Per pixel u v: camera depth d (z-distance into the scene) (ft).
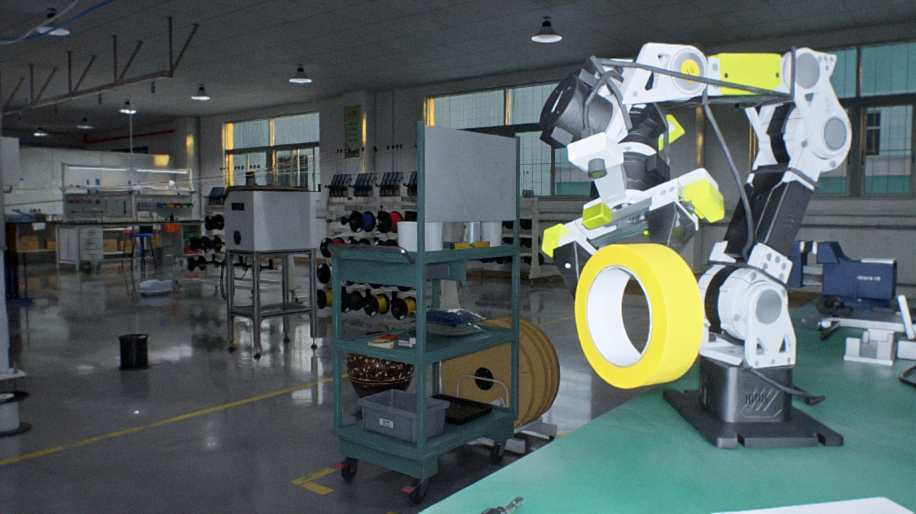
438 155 7.812
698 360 15.545
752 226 2.243
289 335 18.512
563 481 1.902
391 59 30.230
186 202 42.595
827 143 2.330
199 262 27.752
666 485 1.871
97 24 24.131
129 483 8.491
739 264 2.320
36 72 32.609
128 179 47.368
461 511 1.712
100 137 59.089
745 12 22.599
